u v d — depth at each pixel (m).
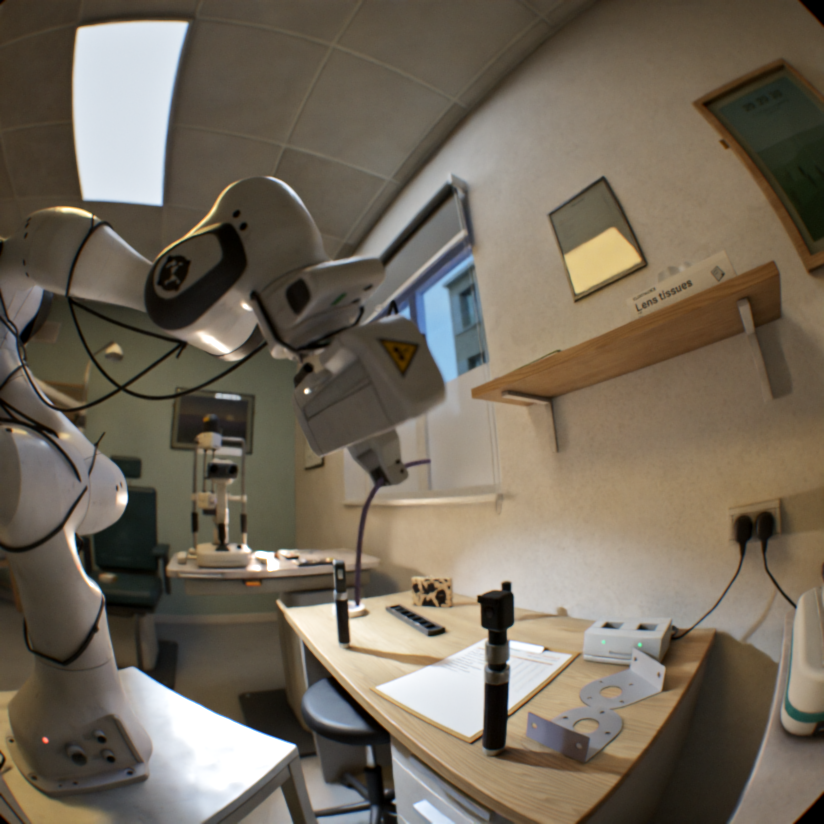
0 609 1.033
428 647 0.648
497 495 0.975
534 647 0.557
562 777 0.202
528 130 0.935
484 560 1.010
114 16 0.340
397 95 1.141
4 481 0.147
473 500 1.057
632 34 0.475
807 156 0.199
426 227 1.391
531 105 0.910
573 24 0.654
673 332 0.471
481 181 1.155
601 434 0.733
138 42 0.532
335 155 1.466
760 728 0.191
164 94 0.854
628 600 0.599
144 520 1.724
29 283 0.258
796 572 0.285
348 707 0.628
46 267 0.230
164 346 2.609
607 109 0.653
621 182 0.665
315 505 2.444
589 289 0.773
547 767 0.227
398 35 0.835
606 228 0.718
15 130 0.520
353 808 0.547
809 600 0.167
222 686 1.343
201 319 0.263
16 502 0.155
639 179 0.618
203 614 2.269
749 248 0.407
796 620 0.168
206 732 0.281
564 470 0.813
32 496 0.174
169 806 0.121
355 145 1.416
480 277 1.144
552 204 0.872
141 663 1.088
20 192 0.906
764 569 0.350
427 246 1.372
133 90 0.757
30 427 0.197
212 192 1.557
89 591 0.228
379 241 1.905
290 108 1.148
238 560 1.108
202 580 1.076
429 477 1.547
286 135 1.301
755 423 0.420
